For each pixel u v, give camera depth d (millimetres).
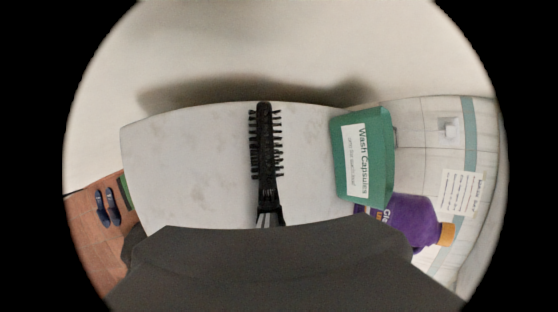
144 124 74
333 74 178
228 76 139
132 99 75
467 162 135
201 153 115
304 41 95
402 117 300
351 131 191
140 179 76
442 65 59
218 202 128
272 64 135
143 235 428
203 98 177
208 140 118
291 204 187
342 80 202
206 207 120
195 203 113
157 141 86
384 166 161
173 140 96
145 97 91
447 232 120
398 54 88
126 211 445
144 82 67
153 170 85
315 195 217
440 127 200
